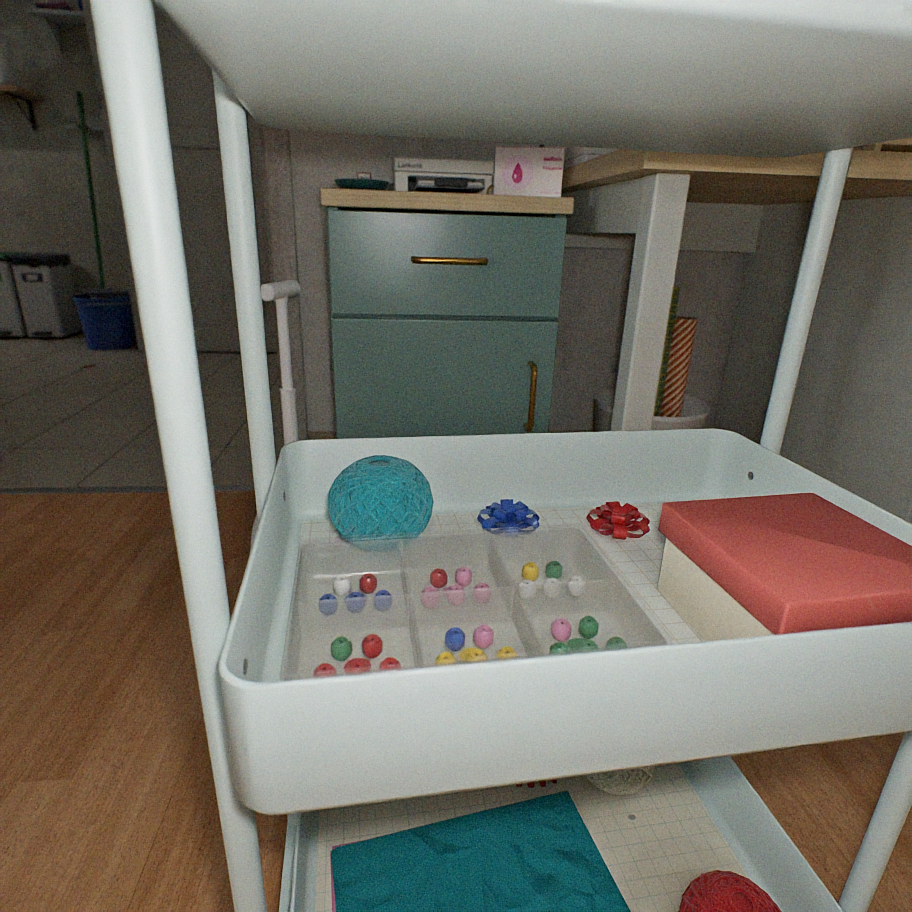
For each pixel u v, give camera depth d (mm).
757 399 1340
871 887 441
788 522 391
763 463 526
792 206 1217
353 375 981
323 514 533
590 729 274
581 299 1409
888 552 357
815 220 464
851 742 821
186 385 231
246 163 382
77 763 753
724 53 217
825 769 778
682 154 686
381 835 578
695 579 388
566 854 543
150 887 615
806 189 893
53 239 3483
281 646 367
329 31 206
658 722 280
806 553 353
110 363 2864
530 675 256
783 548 358
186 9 189
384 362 978
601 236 1298
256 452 448
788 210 1230
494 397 1019
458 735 262
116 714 829
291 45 224
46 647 955
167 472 242
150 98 197
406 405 1008
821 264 471
